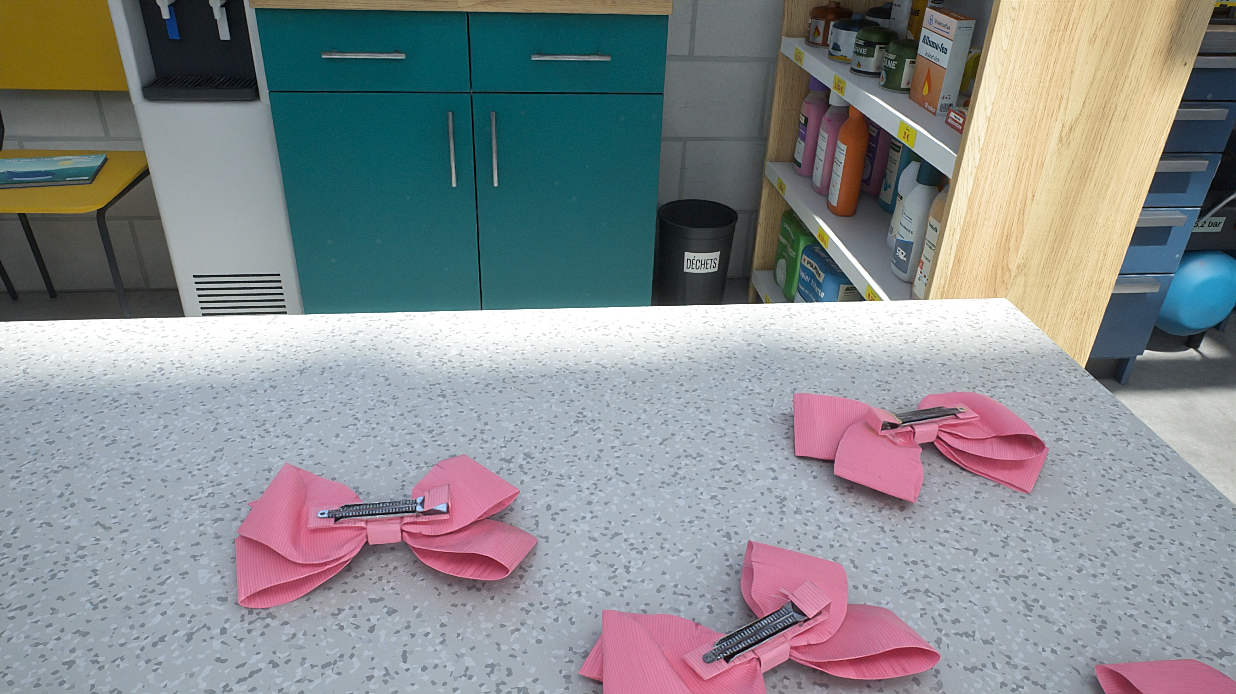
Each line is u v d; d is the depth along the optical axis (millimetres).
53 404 456
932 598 359
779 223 2431
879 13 2058
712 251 2382
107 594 345
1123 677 319
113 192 1998
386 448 434
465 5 1806
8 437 430
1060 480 430
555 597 352
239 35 2014
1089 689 322
